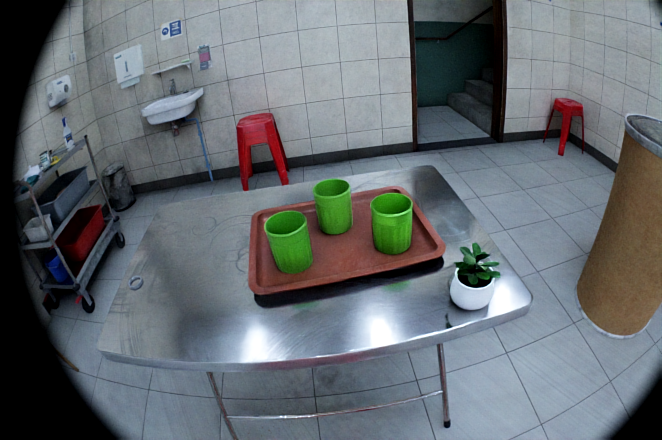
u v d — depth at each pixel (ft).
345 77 8.342
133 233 6.818
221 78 7.737
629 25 5.607
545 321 4.103
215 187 8.673
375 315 1.776
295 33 7.551
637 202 2.879
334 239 2.395
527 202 6.959
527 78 9.073
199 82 7.649
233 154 8.814
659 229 2.574
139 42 6.634
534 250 5.545
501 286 1.857
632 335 3.255
